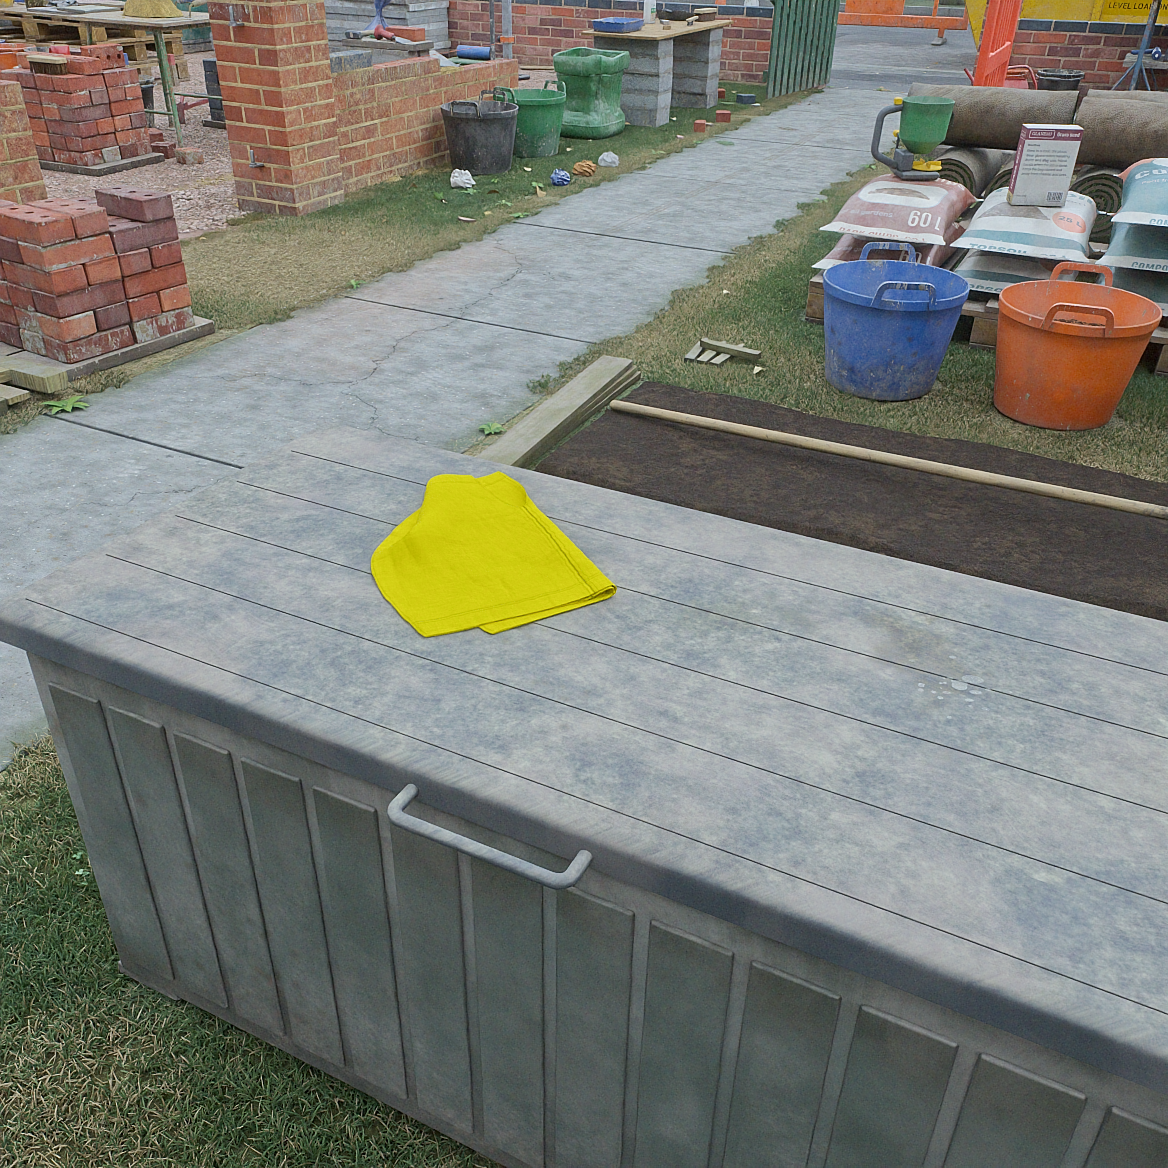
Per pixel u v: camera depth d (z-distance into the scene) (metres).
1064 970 0.723
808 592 1.122
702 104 7.410
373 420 2.880
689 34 7.227
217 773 1.039
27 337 3.124
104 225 3.027
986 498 2.490
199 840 1.114
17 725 1.792
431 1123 1.183
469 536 1.191
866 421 2.899
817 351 3.361
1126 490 2.535
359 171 5.156
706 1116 0.939
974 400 3.045
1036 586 2.173
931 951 0.737
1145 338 2.746
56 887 1.502
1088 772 0.890
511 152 5.564
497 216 4.772
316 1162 1.170
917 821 0.840
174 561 1.151
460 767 0.884
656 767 0.886
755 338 3.474
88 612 1.066
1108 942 0.744
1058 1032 0.706
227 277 3.942
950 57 10.281
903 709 0.956
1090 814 0.849
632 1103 0.991
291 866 1.057
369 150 5.183
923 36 11.976
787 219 4.837
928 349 2.949
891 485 2.520
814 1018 0.819
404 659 1.010
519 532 1.200
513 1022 1.008
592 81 6.200
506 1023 1.014
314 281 3.913
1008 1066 0.755
